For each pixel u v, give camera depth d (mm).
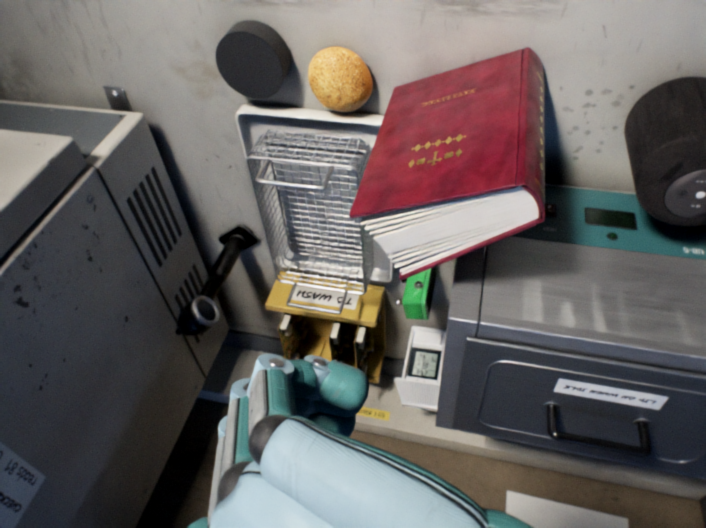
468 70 550
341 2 545
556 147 608
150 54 647
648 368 477
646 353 472
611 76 535
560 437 533
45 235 553
